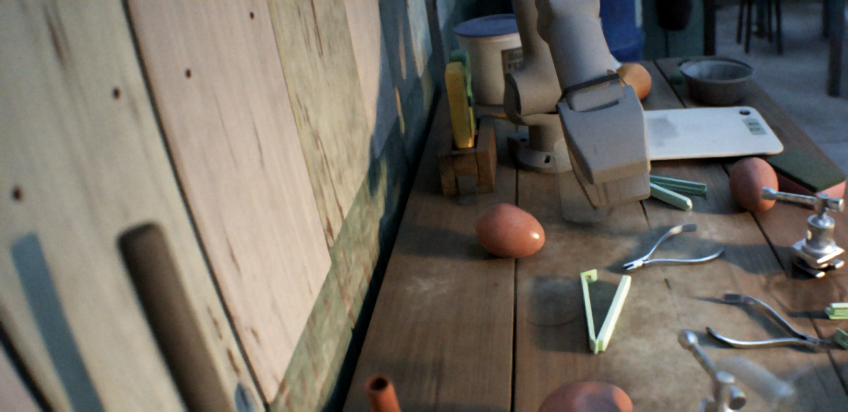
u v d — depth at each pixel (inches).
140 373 11.35
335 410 22.08
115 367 10.60
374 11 32.22
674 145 33.43
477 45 42.64
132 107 11.85
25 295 8.52
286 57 20.24
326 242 23.31
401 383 21.76
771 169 26.85
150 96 12.88
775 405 17.79
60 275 9.42
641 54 76.17
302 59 21.68
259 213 17.54
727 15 183.37
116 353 10.69
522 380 21.01
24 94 8.75
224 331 14.94
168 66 13.24
